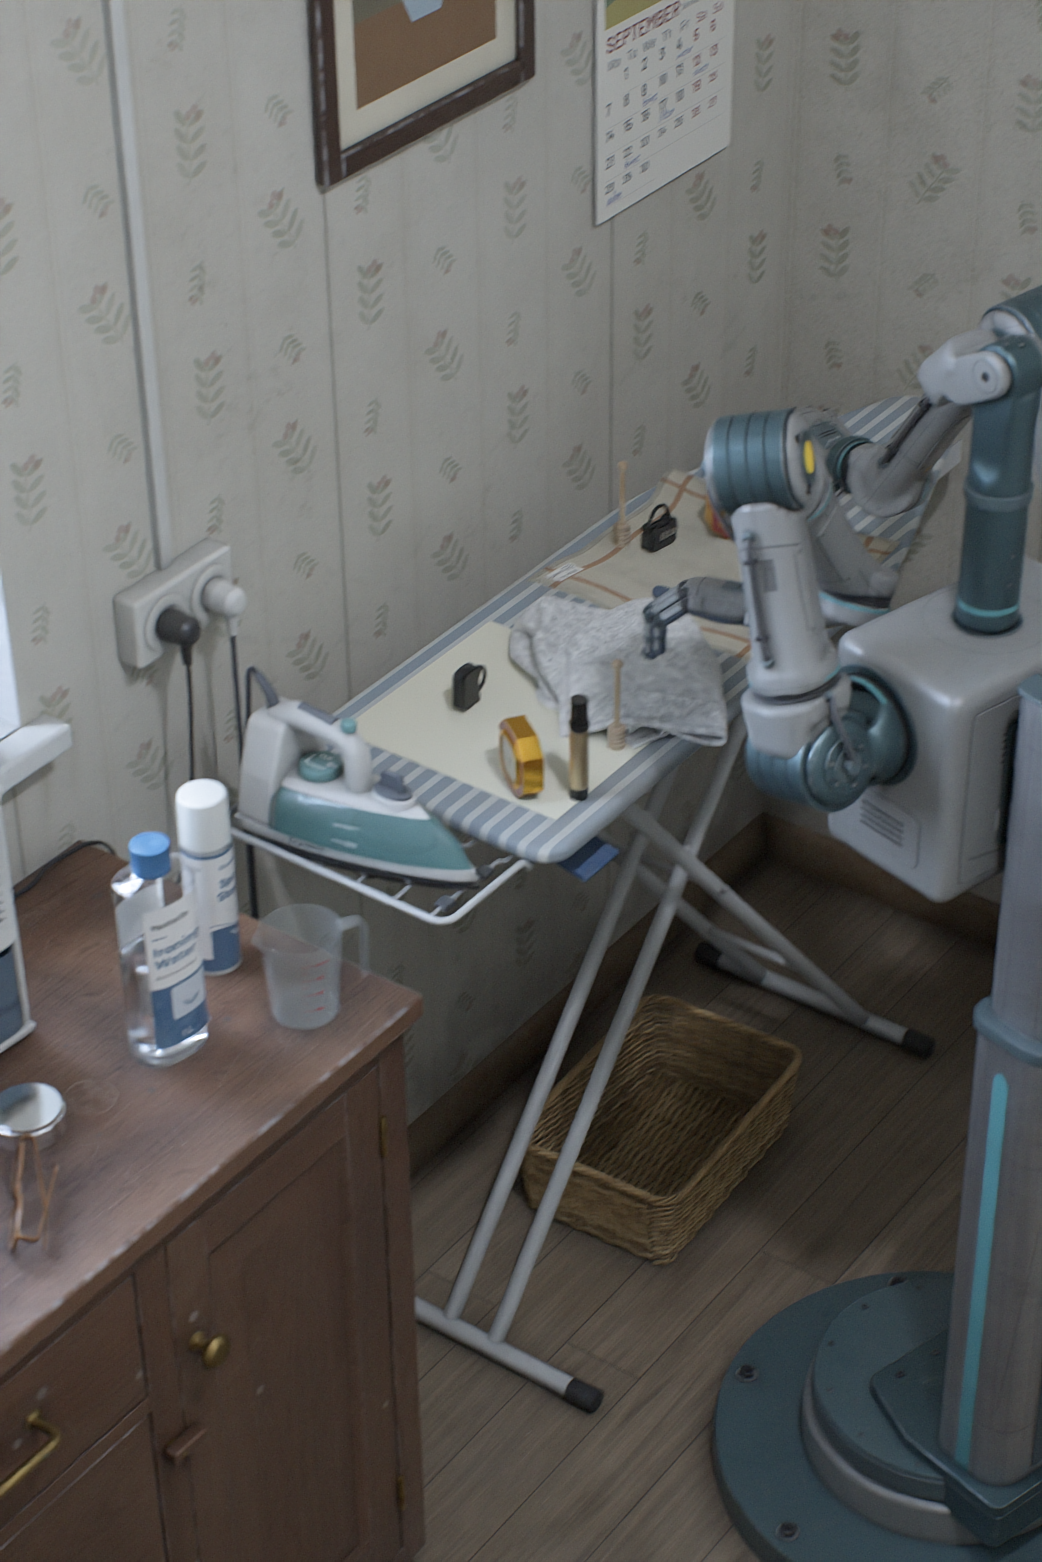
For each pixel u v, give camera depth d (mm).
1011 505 2824
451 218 3338
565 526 3763
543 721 3298
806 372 4072
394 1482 3247
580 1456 3563
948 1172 3960
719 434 2765
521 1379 3666
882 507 3305
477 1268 3716
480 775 3214
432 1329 3737
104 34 2782
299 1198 2890
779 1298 3774
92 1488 2750
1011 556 2861
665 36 3556
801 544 2789
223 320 3067
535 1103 3710
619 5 3453
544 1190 3860
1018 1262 3122
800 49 3831
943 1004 4245
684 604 3112
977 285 3842
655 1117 4047
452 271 3373
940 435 3183
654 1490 3519
